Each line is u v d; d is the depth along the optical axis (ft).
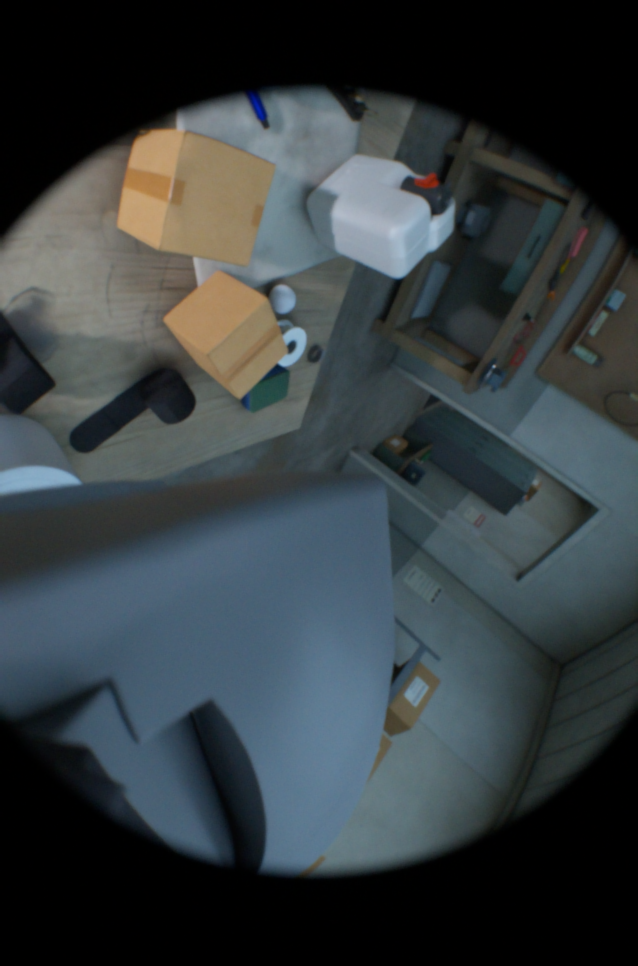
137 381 1.532
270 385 2.095
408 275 7.161
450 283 8.426
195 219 0.933
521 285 5.805
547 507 17.005
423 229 1.331
